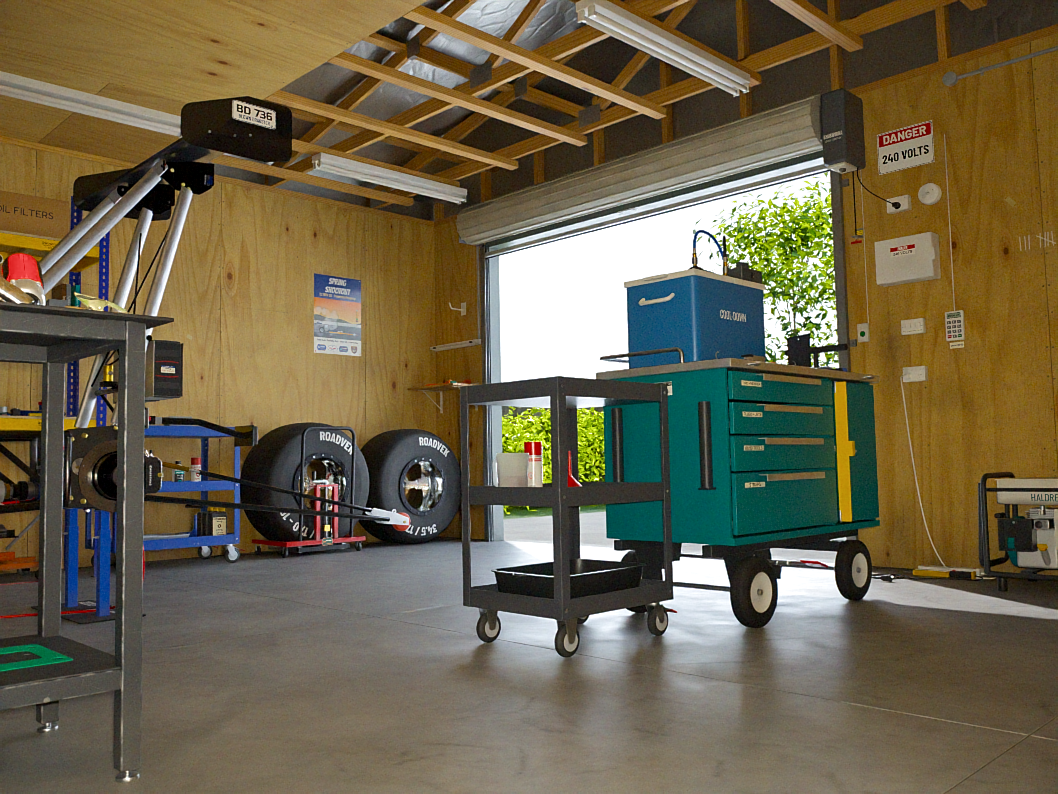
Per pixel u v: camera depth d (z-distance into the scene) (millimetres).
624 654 2834
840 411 3683
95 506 3636
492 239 6996
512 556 5883
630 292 3601
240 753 1915
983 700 2214
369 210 7289
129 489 1787
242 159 6076
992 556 4476
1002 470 4460
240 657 2890
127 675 1760
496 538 7077
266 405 6545
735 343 3549
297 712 2230
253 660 2842
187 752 1927
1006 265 4483
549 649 2932
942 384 4683
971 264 4603
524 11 4815
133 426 1801
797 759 1811
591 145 6601
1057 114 4344
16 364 5419
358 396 7098
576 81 4831
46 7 3938
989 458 4505
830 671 2552
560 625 2824
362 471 6525
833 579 4474
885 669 2561
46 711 2090
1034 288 4388
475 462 7246
